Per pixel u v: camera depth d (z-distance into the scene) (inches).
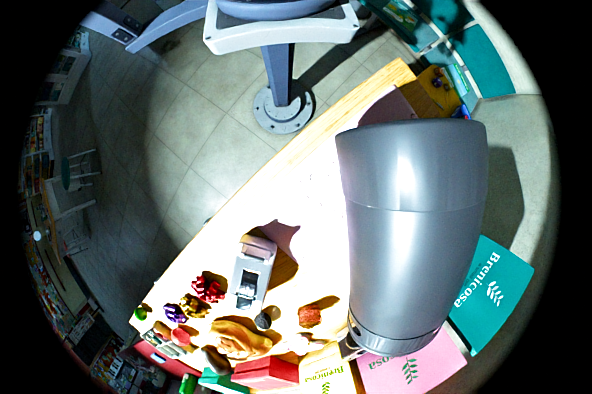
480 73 15.47
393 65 7.54
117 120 38.18
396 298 4.56
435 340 5.96
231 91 39.11
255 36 4.59
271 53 14.05
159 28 4.39
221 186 44.87
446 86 20.08
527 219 5.14
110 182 43.38
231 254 10.15
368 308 5.72
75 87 26.99
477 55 12.16
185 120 40.37
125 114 38.05
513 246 6.26
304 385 9.40
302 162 8.92
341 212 9.60
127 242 49.16
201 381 12.13
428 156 3.13
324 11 3.96
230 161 43.44
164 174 43.65
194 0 3.93
